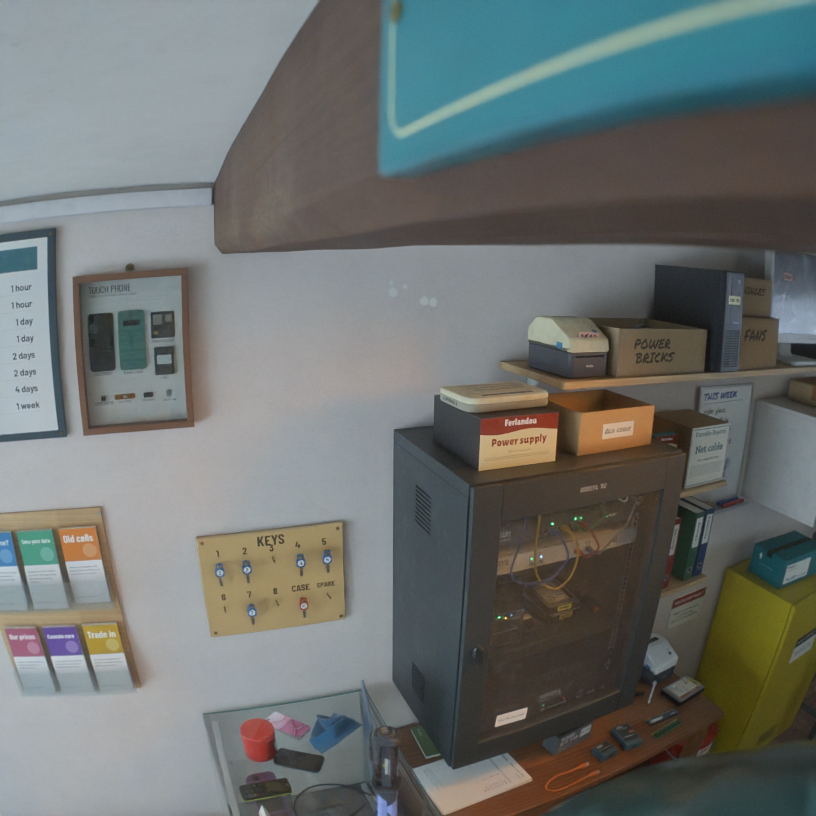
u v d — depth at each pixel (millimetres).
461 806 1443
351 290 1450
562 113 112
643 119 105
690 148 109
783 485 1988
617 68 93
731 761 206
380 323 1495
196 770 1587
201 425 1388
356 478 1564
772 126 85
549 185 165
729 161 102
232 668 1555
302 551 1537
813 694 2563
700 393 1953
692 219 167
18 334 1162
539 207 180
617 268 1721
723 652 2247
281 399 1447
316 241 483
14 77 387
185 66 462
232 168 842
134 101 550
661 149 116
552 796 1461
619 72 93
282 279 1383
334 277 1427
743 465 2172
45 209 1118
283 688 1628
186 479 1402
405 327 1521
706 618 2331
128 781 1508
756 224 153
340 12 299
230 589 1486
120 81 473
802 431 1893
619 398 1546
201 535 1445
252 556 1489
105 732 1449
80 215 1172
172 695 1505
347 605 1640
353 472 1557
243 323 1373
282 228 519
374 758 1089
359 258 1438
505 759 1634
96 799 1478
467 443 1304
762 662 2025
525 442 1289
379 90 248
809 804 133
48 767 1395
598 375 1430
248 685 1585
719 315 1515
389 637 1716
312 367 1458
